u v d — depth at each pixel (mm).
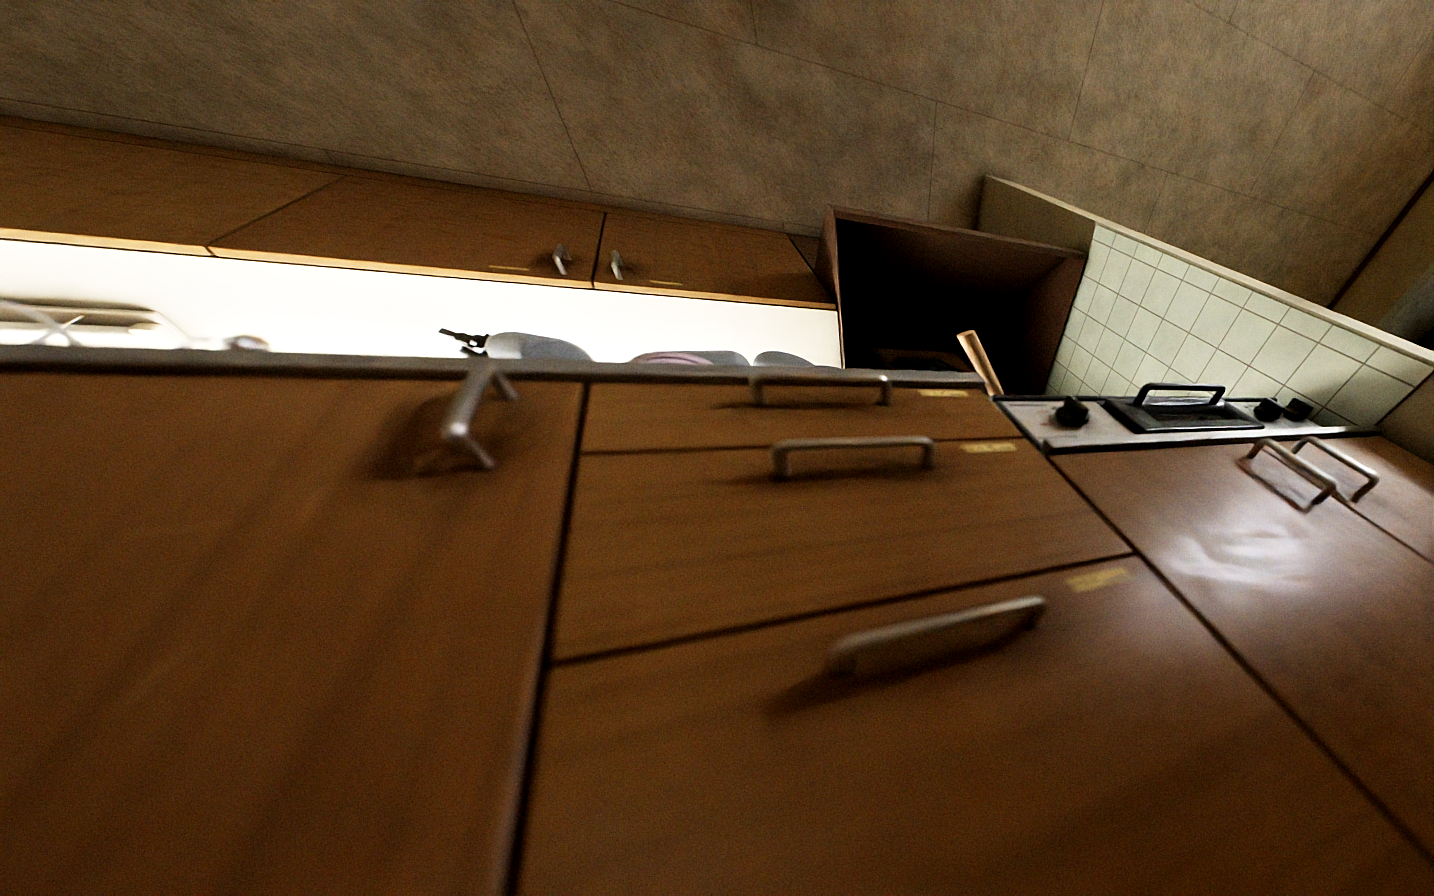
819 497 354
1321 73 1775
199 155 976
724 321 1078
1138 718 270
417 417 325
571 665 224
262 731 181
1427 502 604
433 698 201
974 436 475
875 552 323
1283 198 2156
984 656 279
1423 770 286
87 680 181
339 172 1077
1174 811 234
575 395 382
